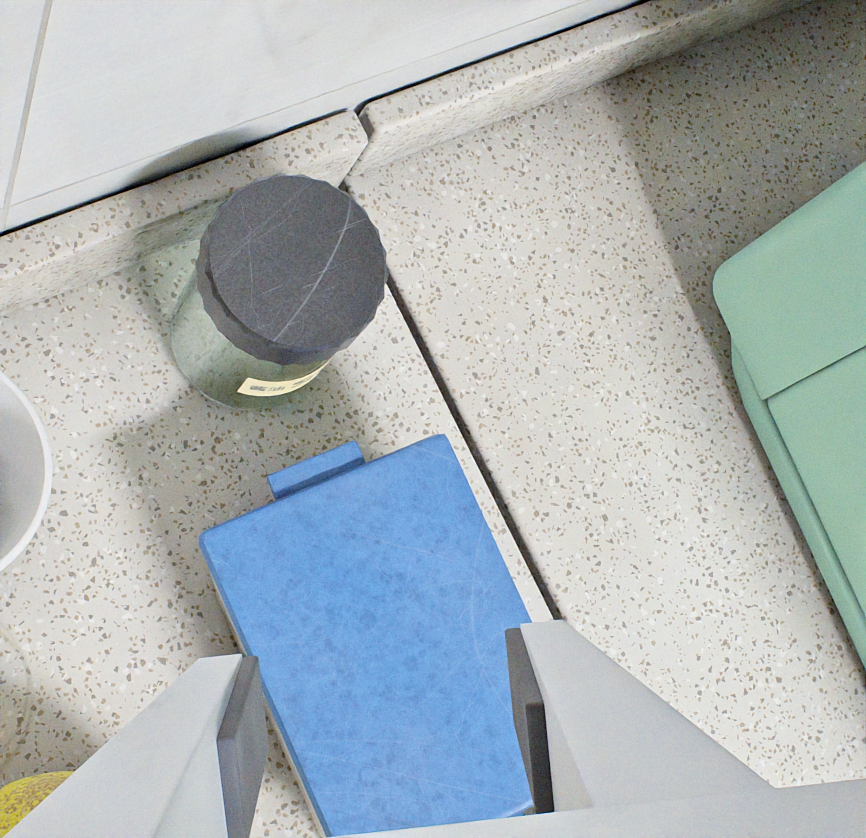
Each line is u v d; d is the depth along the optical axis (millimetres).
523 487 707
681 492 730
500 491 706
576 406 725
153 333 674
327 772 596
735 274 714
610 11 727
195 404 672
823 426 694
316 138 662
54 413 653
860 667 736
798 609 734
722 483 738
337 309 597
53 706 625
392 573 622
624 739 146
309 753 595
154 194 635
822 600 739
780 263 682
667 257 758
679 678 708
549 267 738
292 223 599
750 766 708
